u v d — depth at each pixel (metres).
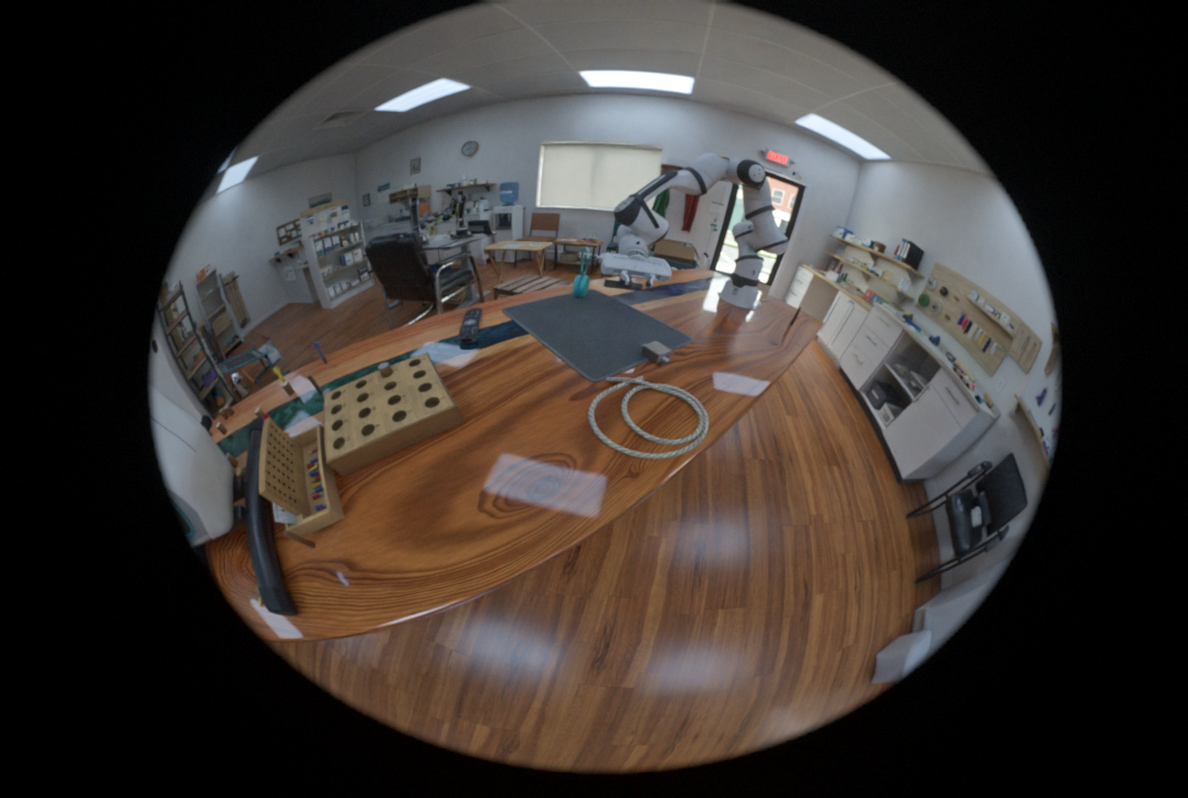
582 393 0.524
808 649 0.395
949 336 1.009
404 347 0.587
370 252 1.233
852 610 0.496
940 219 0.730
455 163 2.651
